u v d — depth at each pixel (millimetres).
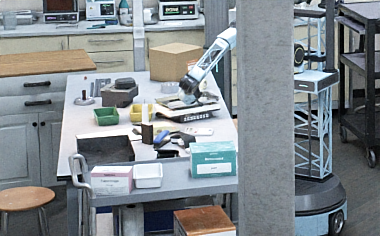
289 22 1506
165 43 8609
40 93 7327
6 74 7232
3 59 7654
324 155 8078
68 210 5300
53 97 7359
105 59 8538
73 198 5294
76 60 7615
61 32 8412
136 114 6067
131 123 6056
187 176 5041
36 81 7303
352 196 7238
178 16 8830
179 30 8612
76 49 7960
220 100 6518
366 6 8139
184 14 8835
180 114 6045
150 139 5665
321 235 6438
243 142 1528
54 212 6990
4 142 7302
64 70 7353
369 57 7680
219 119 6125
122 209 5006
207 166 5017
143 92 6704
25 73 7271
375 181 7525
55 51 7897
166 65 6898
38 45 8417
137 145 5667
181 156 5487
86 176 5052
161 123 5888
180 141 5618
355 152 8148
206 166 5017
